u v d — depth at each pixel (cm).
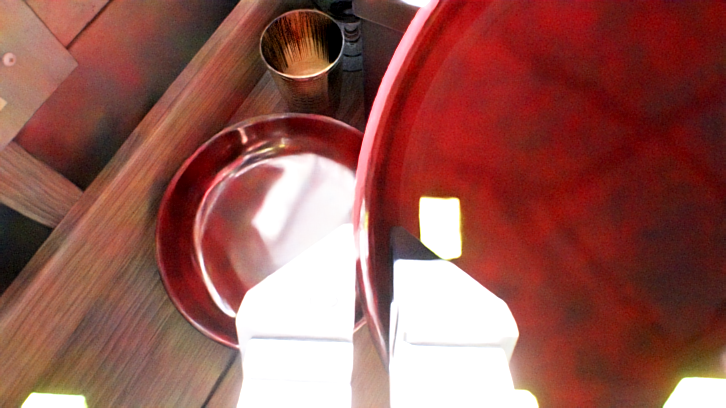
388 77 13.2
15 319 36.4
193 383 42.0
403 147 16.9
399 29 33.3
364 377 42.0
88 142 49.7
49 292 38.5
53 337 41.4
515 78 17.4
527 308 19.9
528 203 18.8
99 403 41.5
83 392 41.9
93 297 43.9
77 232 38.3
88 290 42.8
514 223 18.9
